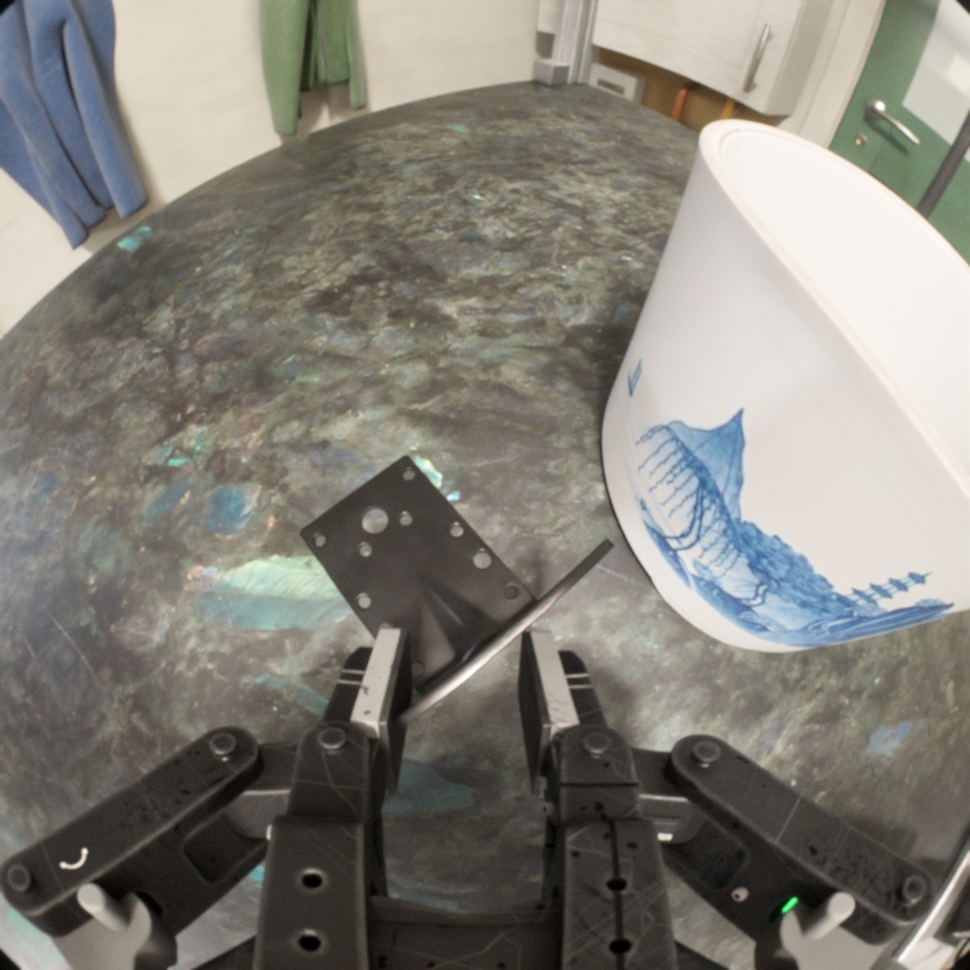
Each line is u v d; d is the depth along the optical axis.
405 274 0.255
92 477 0.189
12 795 0.100
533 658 0.095
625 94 0.857
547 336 0.238
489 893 0.125
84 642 0.152
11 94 0.138
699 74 0.572
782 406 0.084
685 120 0.843
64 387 0.214
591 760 0.063
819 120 0.576
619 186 0.324
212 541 0.180
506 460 0.205
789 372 0.078
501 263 0.264
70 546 0.171
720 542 0.126
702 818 0.058
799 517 0.093
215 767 0.053
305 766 0.058
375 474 0.199
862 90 0.433
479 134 0.359
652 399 0.140
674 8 0.475
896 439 0.059
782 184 0.139
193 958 0.087
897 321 0.158
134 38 0.274
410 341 0.232
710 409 0.109
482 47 0.743
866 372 0.060
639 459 0.158
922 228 0.116
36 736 0.123
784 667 0.167
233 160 0.627
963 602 0.067
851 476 0.073
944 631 0.171
